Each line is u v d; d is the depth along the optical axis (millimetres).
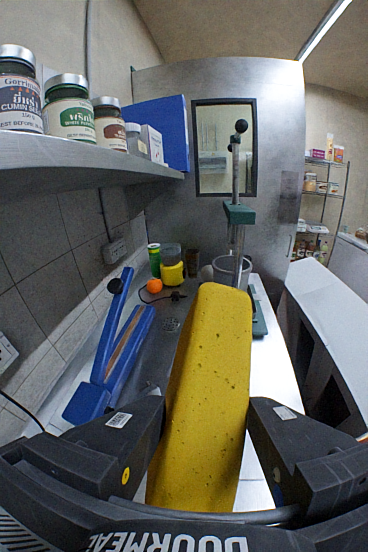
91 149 155
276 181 756
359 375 409
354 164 1371
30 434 222
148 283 760
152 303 724
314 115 1246
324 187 1353
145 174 337
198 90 599
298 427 53
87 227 515
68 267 444
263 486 173
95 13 215
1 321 244
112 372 386
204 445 68
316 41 448
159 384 404
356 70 578
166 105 500
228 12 427
